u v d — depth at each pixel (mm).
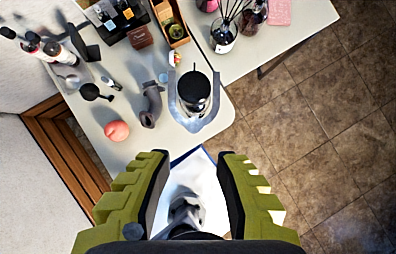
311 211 1400
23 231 622
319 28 650
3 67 616
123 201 59
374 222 1423
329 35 1454
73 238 767
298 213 1395
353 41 1462
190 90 282
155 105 561
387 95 1463
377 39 1474
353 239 1410
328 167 1418
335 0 1466
